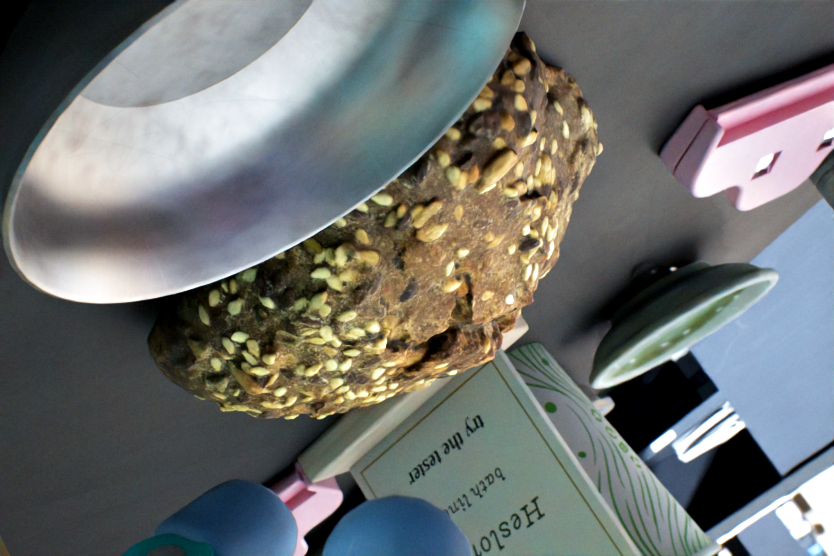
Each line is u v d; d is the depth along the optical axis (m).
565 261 0.450
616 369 0.601
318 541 0.629
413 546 0.135
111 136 0.202
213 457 0.413
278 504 0.195
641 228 0.471
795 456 1.962
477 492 0.447
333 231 0.250
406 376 0.287
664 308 0.536
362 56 0.216
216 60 0.205
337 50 0.214
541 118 0.269
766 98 0.387
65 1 0.151
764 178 0.422
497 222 0.266
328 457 0.462
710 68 0.359
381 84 0.217
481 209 0.260
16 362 0.269
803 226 1.870
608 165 0.383
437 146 0.246
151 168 0.211
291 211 0.221
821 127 0.420
